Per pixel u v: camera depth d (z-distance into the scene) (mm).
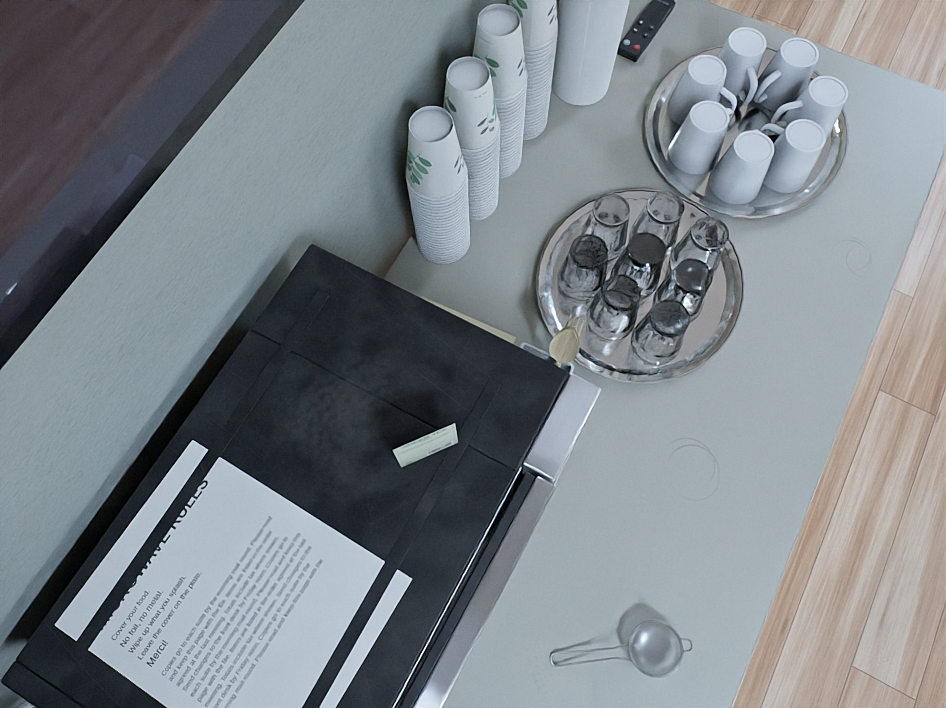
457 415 778
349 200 1003
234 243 794
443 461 759
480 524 737
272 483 754
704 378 1131
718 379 1130
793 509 1058
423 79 1039
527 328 1165
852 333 1155
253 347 808
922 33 2331
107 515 815
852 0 2384
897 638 1693
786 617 1712
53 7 364
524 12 1038
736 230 1224
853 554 1761
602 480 1076
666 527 1051
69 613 711
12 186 390
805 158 1171
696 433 1100
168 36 440
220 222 752
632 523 1054
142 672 691
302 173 856
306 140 830
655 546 1042
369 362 800
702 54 1343
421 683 688
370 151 992
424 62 1016
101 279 632
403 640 699
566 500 1067
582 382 790
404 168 1126
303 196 883
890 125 1296
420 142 934
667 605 1013
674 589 1021
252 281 866
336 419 778
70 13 374
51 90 384
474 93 963
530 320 1170
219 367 890
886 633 1697
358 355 803
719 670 983
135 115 445
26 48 361
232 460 763
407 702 682
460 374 794
